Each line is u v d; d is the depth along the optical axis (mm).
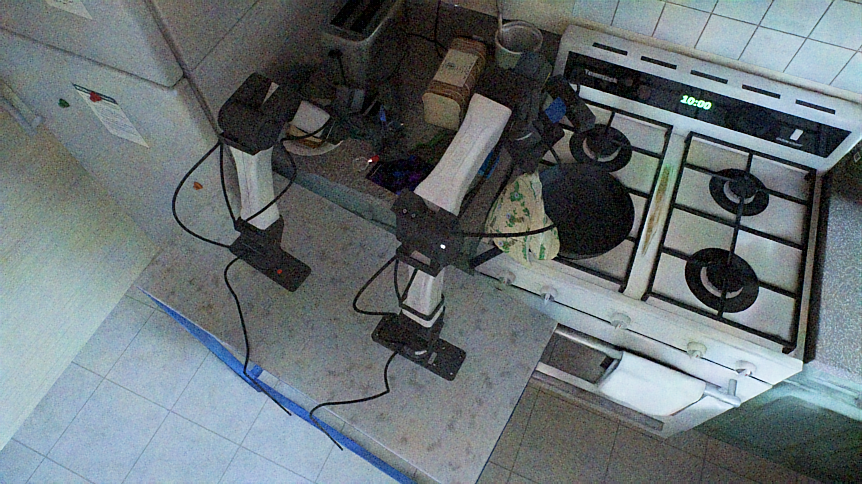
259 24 1328
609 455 1919
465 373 1130
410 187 1374
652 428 1761
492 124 796
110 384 2044
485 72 817
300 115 1070
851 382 1245
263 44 1369
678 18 1332
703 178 1438
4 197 1621
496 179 1388
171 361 2088
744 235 1352
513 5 1500
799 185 1427
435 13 1604
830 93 1337
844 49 1234
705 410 1535
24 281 1781
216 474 1889
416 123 1481
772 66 1334
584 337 1374
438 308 1004
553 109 945
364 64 1416
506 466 1901
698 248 1333
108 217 2012
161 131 1330
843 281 1245
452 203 776
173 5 1068
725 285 1240
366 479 1881
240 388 2036
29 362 1910
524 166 968
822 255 1290
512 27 1455
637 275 1297
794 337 1179
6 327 1778
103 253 2050
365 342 1163
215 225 1309
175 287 1228
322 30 1387
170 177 1561
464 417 1086
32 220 1731
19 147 1610
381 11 1421
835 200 1355
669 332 1273
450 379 1114
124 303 2207
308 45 1560
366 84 1471
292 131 1424
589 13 1418
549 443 1939
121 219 2074
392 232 1565
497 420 1083
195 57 1170
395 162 1414
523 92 805
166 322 2167
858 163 1355
